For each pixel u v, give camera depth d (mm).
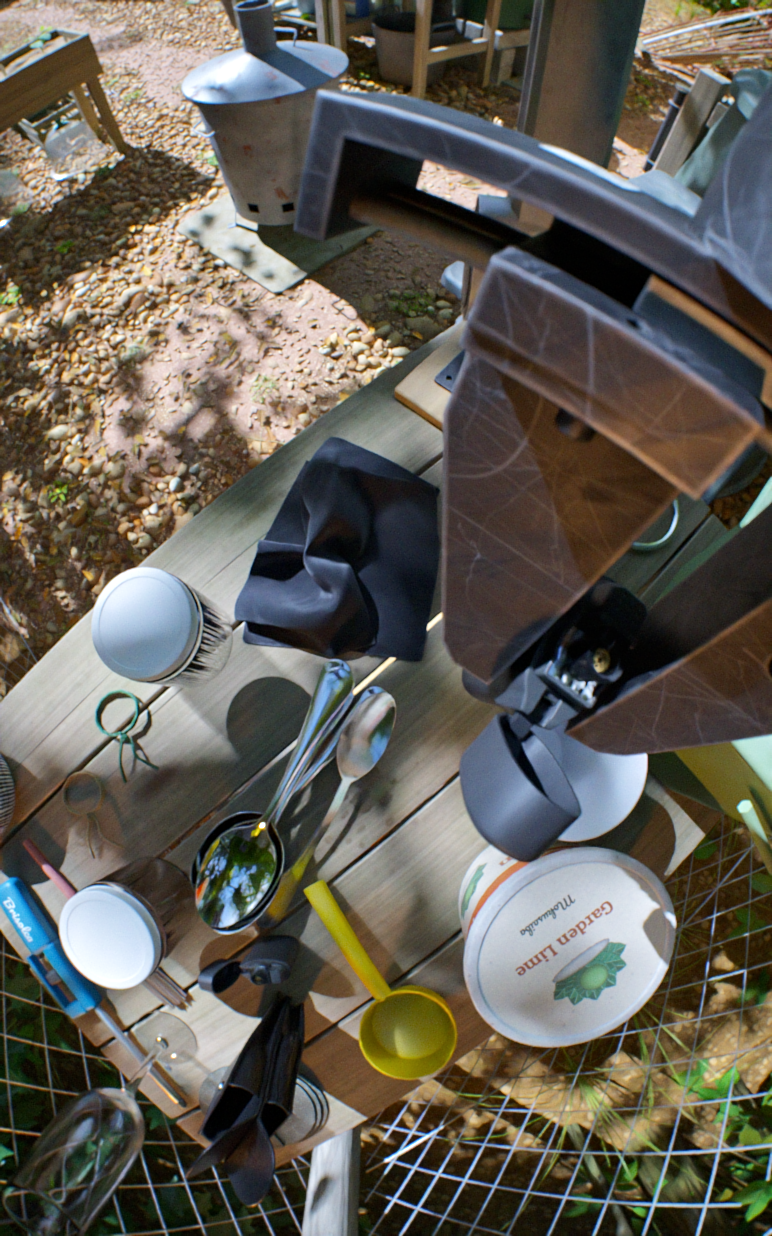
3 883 343
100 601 308
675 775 326
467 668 118
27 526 1275
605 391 51
